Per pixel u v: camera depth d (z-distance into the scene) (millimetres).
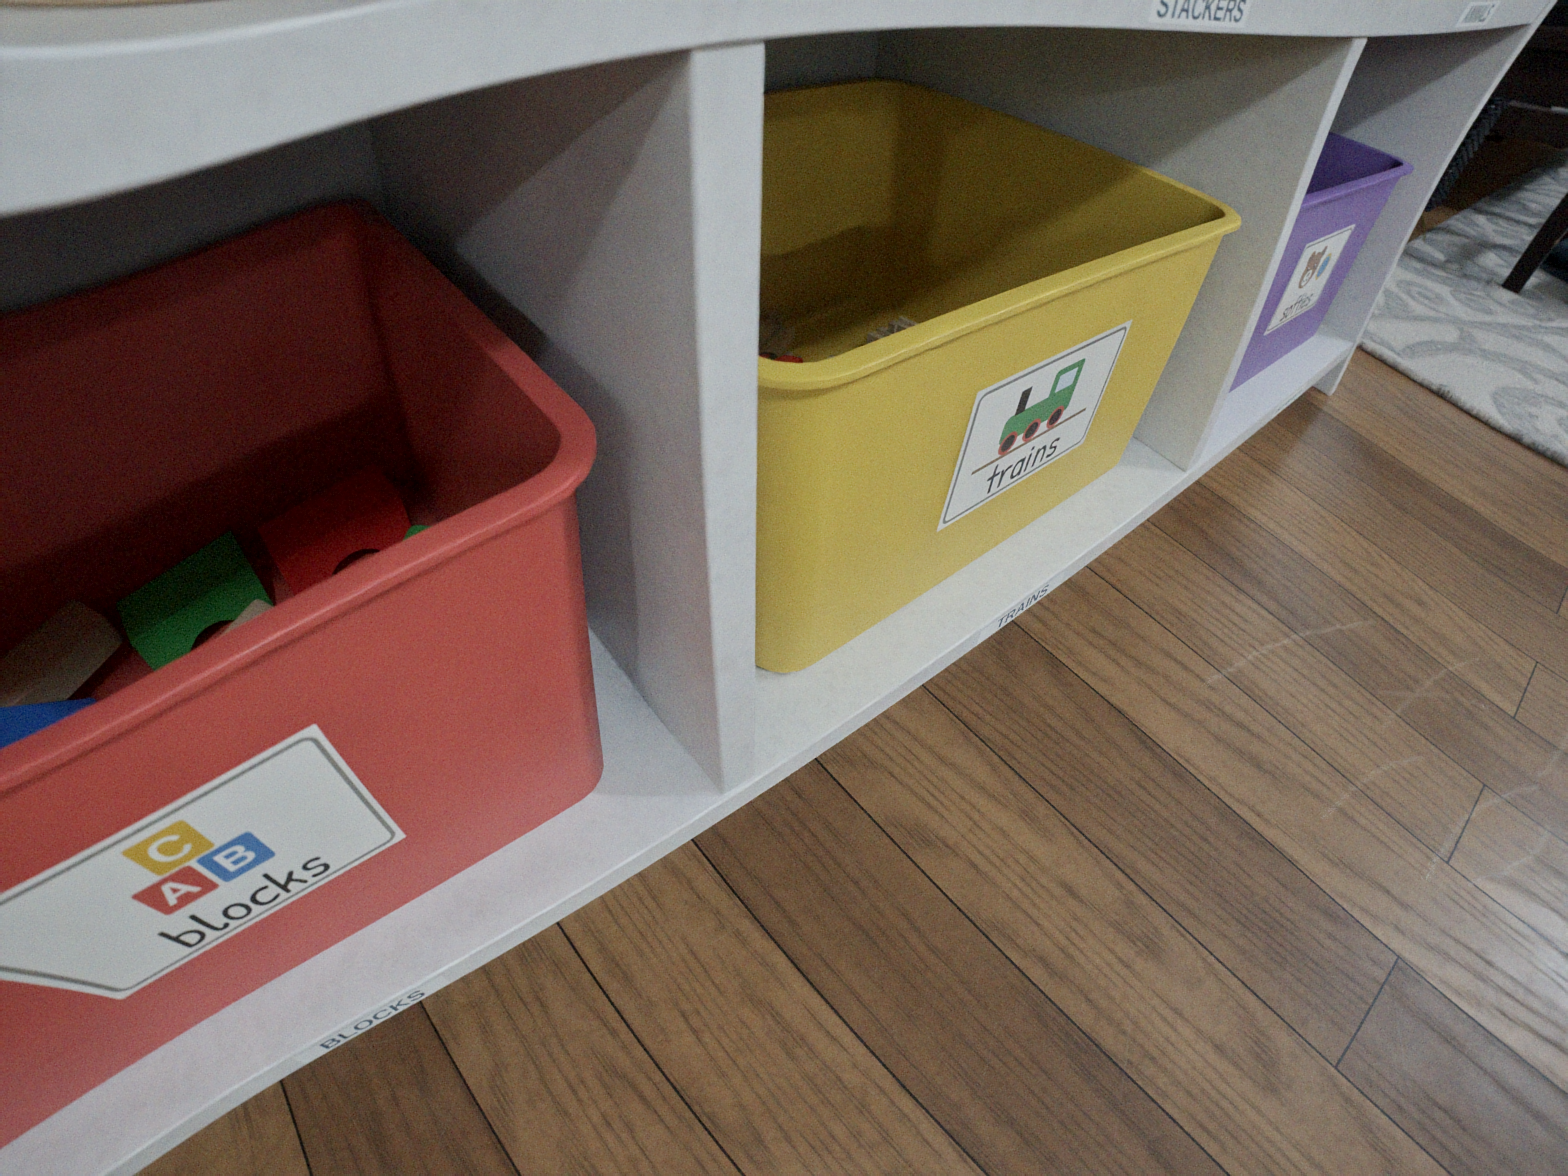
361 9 95
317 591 178
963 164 525
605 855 329
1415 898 374
